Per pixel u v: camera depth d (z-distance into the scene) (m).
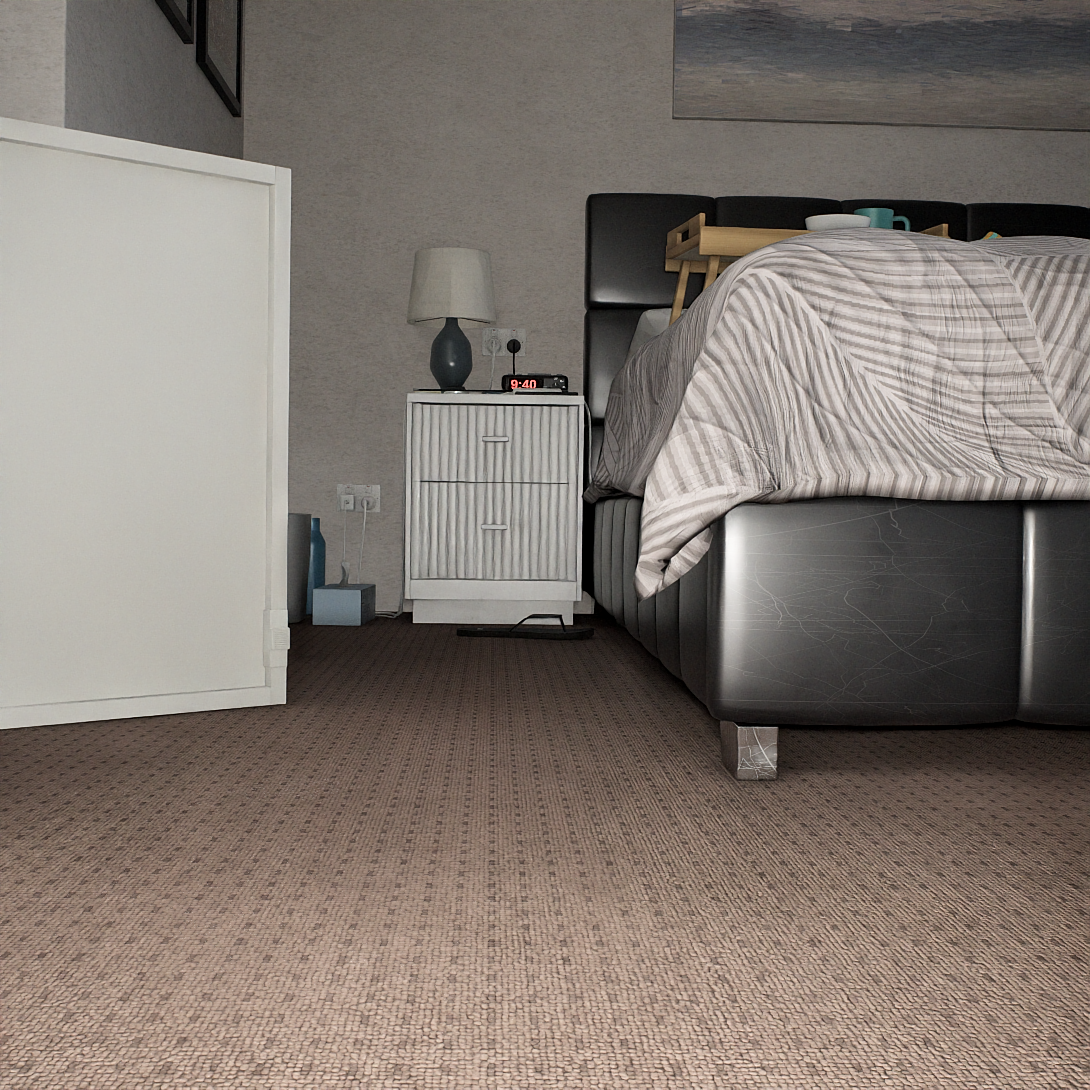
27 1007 0.796
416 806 1.348
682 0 3.672
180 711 1.898
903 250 1.542
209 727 1.794
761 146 3.725
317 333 3.702
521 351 3.712
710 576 1.499
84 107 2.251
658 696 2.147
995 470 1.460
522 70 3.698
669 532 1.382
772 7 3.680
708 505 1.372
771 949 0.925
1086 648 1.482
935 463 1.466
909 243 1.559
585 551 3.526
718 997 0.833
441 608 3.386
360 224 3.696
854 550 1.470
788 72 3.687
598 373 3.613
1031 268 1.529
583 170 3.711
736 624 1.470
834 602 1.470
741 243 2.662
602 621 3.506
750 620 1.469
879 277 1.514
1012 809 1.365
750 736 1.493
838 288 1.506
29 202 1.760
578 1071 0.720
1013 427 1.499
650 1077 0.714
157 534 1.887
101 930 0.943
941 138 3.741
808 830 1.268
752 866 1.139
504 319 3.717
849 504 1.472
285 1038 0.759
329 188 3.690
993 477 1.450
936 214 3.630
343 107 3.685
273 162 3.683
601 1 3.699
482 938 0.941
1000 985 0.857
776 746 1.494
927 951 0.923
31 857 1.131
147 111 2.660
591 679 2.344
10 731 1.737
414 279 3.530
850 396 1.504
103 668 1.844
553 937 0.945
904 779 1.512
